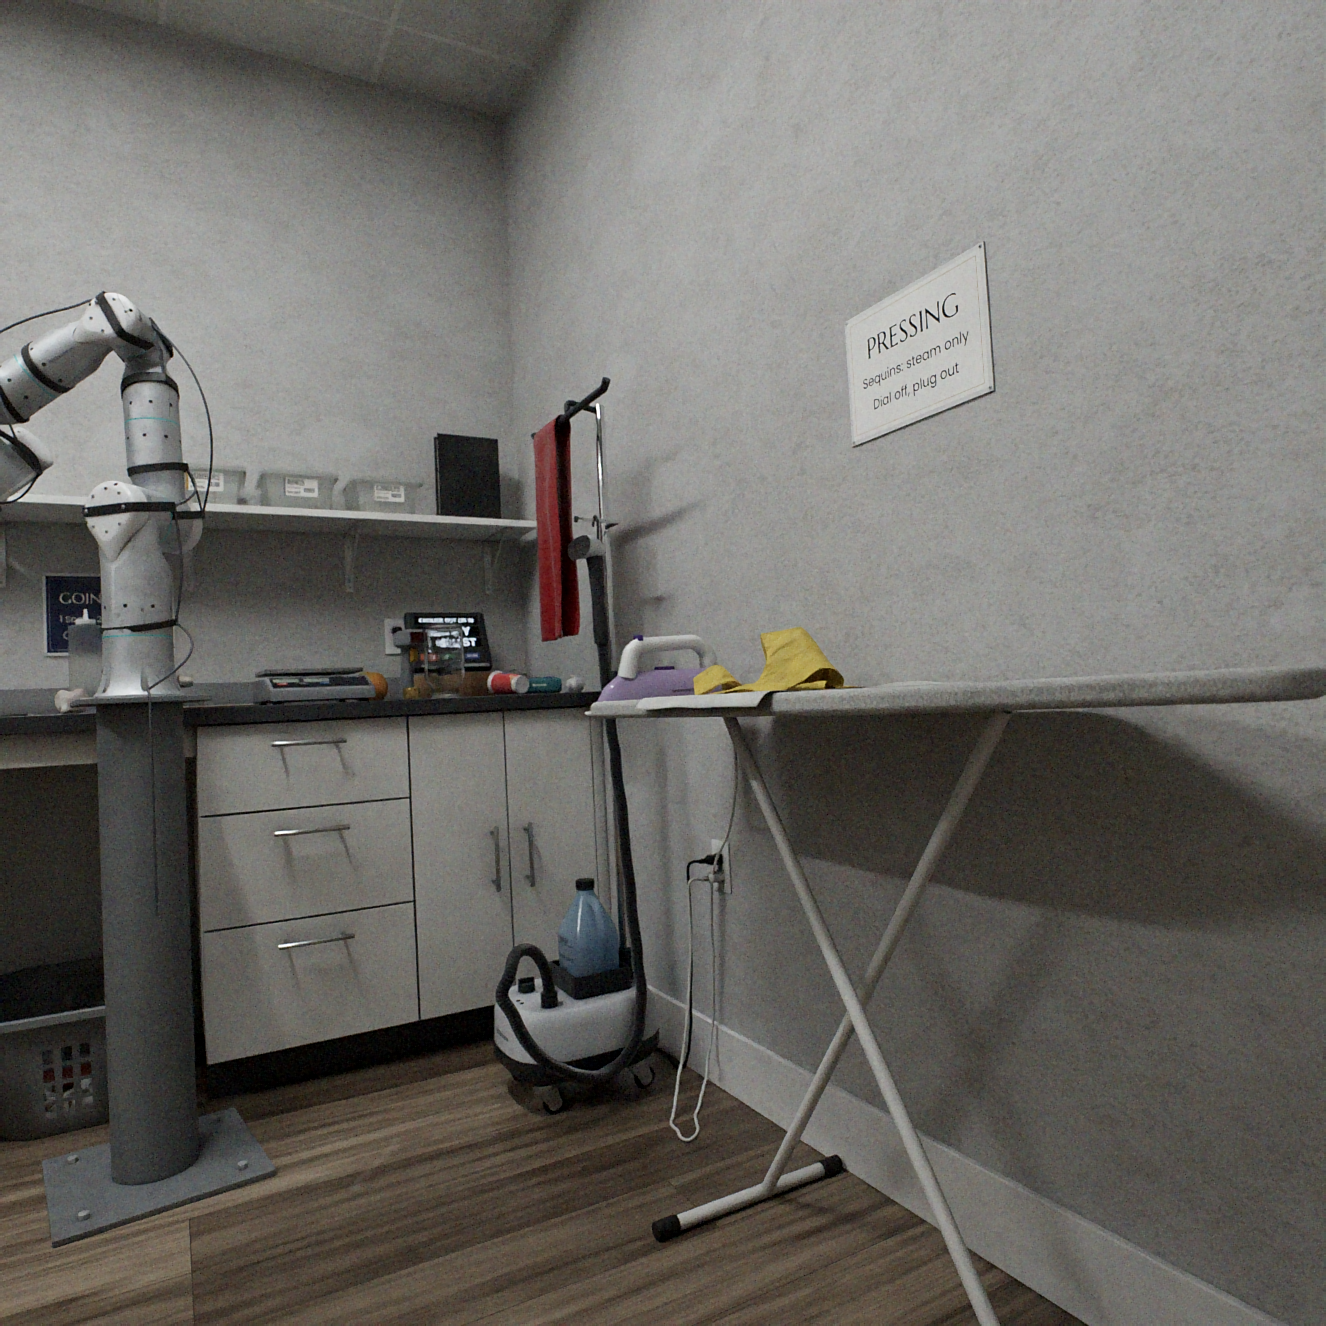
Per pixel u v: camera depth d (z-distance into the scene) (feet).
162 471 6.026
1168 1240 3.665
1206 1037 3.516
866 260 5.105
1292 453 3.197
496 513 9.564
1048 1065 4.166
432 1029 7.657
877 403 5.039
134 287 8.416
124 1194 5.396
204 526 8.473
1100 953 3.919
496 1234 4.897
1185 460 3.539
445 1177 5.528
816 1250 4.615
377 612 9.342
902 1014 5.002
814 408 5.547
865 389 5.121
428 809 7.526
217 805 6.758
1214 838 3.475
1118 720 3.821
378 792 7.337
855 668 5.278
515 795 7.902
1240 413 3.350
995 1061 4.437
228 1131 6.186
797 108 5.612
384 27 8.856
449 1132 6.122
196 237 8.701
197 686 8.429
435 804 7.557
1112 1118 3.881
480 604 9.885
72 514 7.710
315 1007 7.006
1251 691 2.512
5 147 7.969
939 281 4.614
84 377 5.995
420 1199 5.287
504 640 9.995
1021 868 4.278
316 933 7.043
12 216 7.969
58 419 8.060
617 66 7.765
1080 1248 3.978
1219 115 3.379
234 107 8.935
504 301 10.228
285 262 9.093
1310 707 3.167
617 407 7.922
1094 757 3.925
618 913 7.025
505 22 8.882
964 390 4.491
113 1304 4.418
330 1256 4.758
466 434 9.920
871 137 5.040
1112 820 3.856
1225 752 3.432
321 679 7.706
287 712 6.972
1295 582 3.200
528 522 9.307
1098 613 3.891
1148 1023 3.729
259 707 6.876
